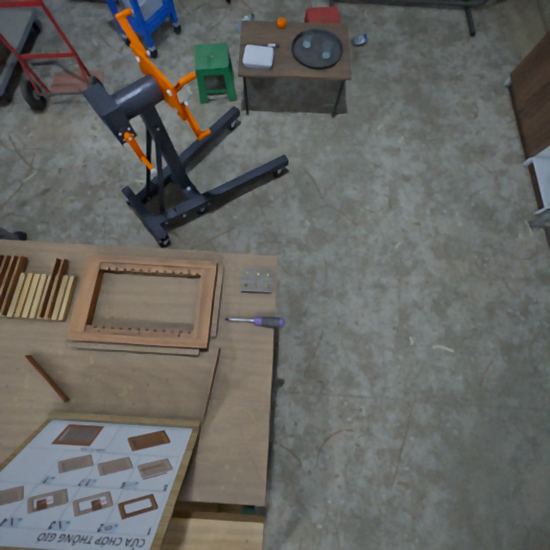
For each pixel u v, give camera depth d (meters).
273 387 1.597
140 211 1.740
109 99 1.071
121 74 2.248
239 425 0.847
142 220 1.884
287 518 1.421
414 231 1.885
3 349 0.902
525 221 1.915
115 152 2.036
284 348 1.658
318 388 1.598
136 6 1.943
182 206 1.754
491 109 2.193
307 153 2.054
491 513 1.437
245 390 0.875
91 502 0.616
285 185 1.975
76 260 0.990
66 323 0.927
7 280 0.934
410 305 1.741
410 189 1.978
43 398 0.862
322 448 1.512
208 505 1.200
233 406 0.862
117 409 0.856
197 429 0.822
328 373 1.622
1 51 2.070
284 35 1.898
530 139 1.972
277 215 1.907
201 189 1.957
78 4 2.472
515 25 2.466
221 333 0.924
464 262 1.826
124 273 0.978
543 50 1.913
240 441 0.835
